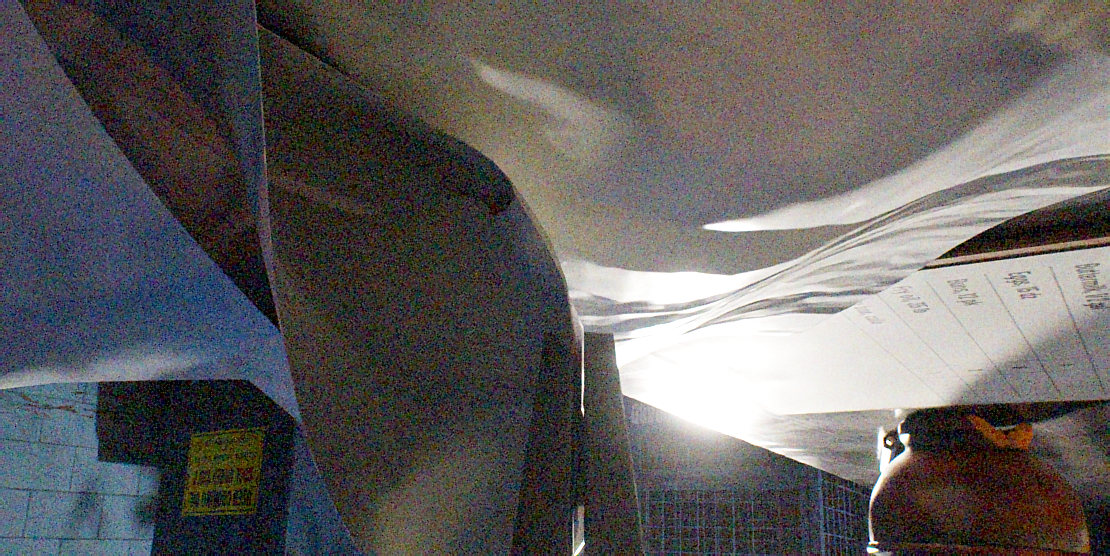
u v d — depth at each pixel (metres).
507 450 0.141
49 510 5.411
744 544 4.548
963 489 0.477
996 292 0.291
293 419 4.913
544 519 0.078
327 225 0.150
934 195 0.168
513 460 0.141
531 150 0.136
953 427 0.501
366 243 0.151
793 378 0.424
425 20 0.120
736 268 0.167
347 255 0.148
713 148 0.132
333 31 0.124
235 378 0.132
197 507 5.179
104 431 5.701
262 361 0.127
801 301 0.292
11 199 0.095
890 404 0.473
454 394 0.136
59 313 0.107
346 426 0.122
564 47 0.121
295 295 0.122
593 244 0.155
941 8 0.118
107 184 0.096
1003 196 0.199
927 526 0.482
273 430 4.979
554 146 0.135
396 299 0.146
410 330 0.142
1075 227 0.250
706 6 0.115
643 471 3.712
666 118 0.128
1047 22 0.123
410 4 0.118
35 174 0.094
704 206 0.143
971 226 0.233
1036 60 0.129
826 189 0.140
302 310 0.122
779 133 0.130
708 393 0.488
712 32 0.117
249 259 0.174
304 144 0.145
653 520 4.833
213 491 5.136
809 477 3.352
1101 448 0.595
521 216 0.121
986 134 0.143
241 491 5.017
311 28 0.124
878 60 0.122
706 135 0.130
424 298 0.147
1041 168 0.178
